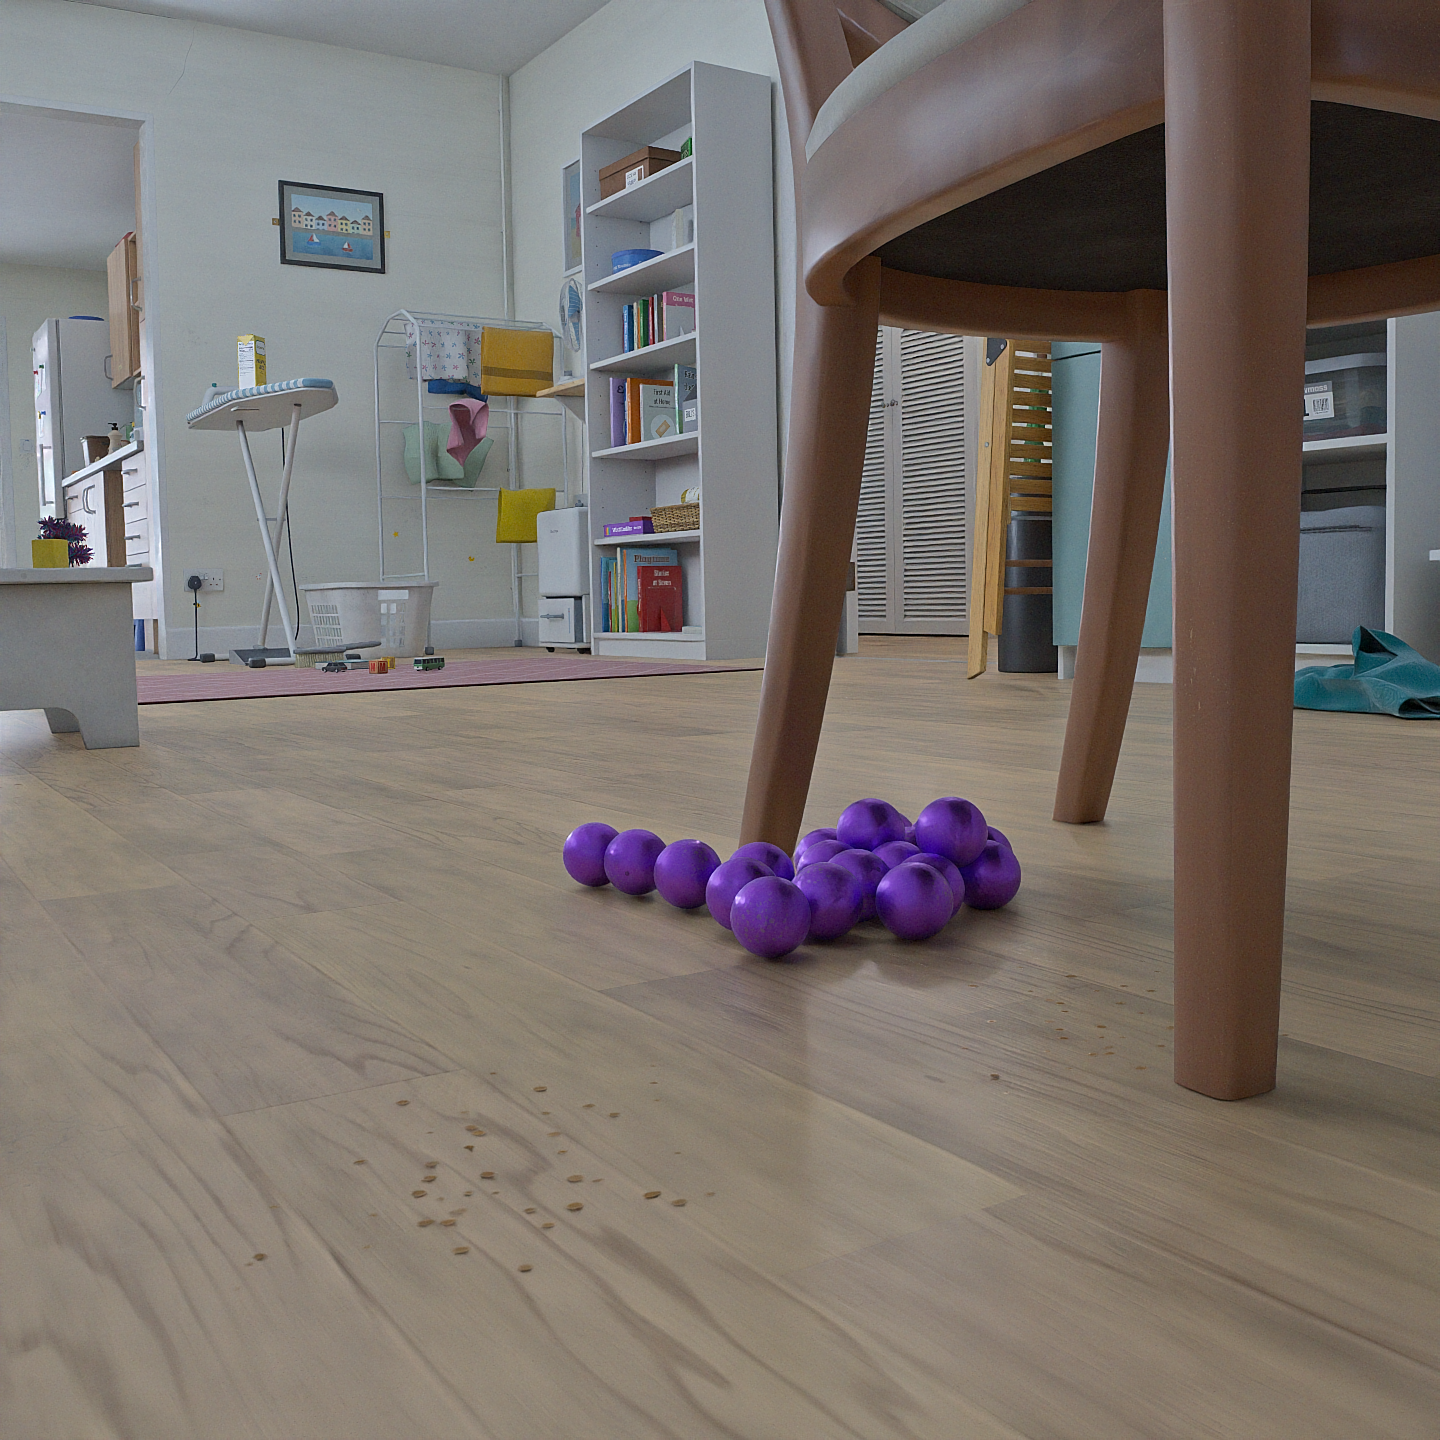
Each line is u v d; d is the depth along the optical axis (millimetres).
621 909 896
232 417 4943
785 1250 422
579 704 2668
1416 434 2495
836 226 784
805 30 955
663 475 5095
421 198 5861
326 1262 418
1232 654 519
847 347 949
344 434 5748
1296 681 2269
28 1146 511
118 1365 360
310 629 5706
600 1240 431
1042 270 997
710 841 1141
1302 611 2659
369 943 817
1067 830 1158
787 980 723
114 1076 588
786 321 4459
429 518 5964
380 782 1557
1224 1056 535
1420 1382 340
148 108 5267
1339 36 527
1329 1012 645
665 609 4948
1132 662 1145
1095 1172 474
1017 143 624
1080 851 1063
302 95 5572
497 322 6075
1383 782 1399
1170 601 2869
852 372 955
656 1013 669
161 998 707
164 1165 493
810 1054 605
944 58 670
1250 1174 468
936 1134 511
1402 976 701
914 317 1005
